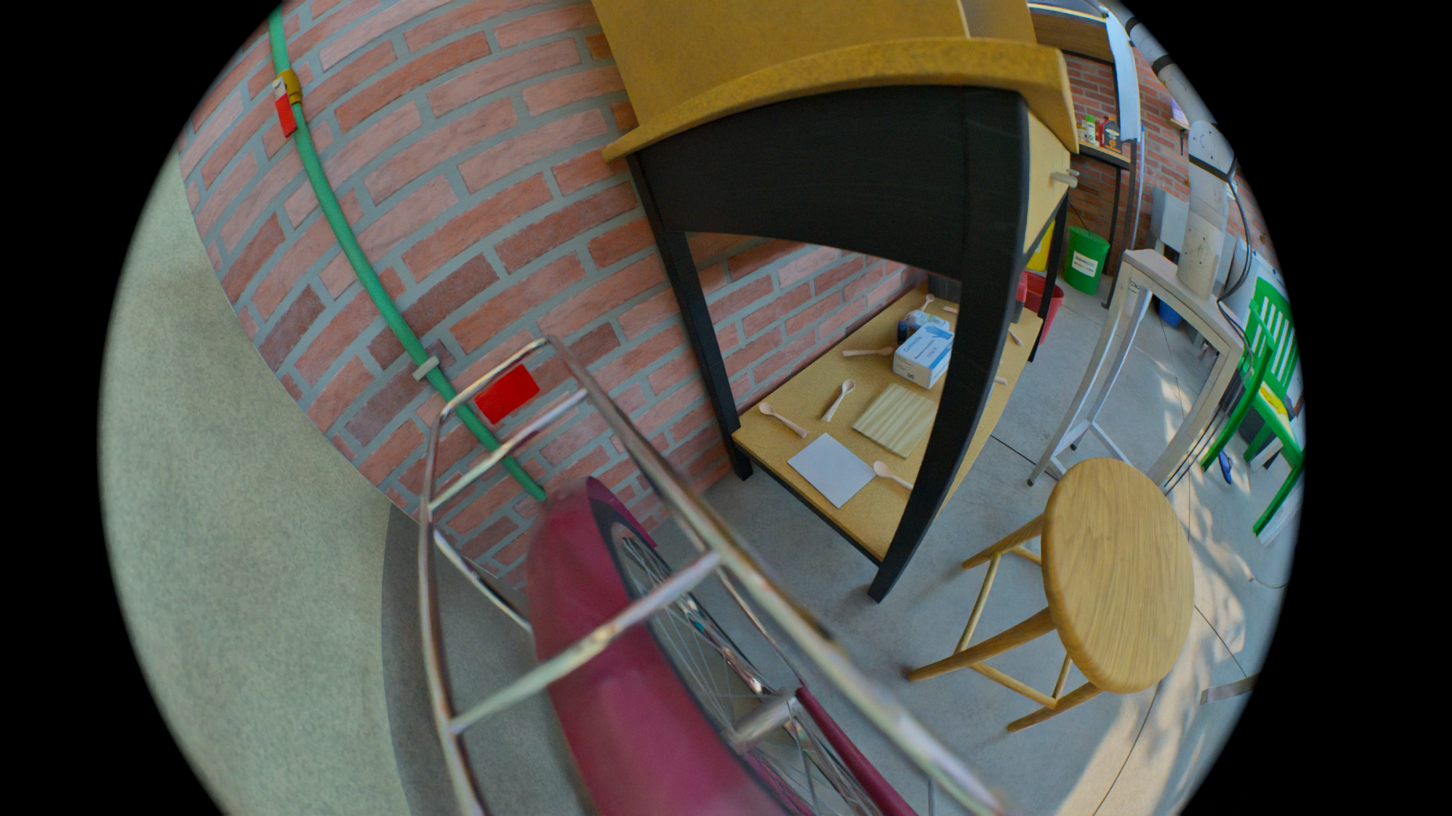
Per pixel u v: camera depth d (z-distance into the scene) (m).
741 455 0.905
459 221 0.351
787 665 0.303
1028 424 0.778
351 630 0.230
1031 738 0.293
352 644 0.218
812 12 0.105
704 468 0.937
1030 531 0.377
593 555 0.149
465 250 0.382
